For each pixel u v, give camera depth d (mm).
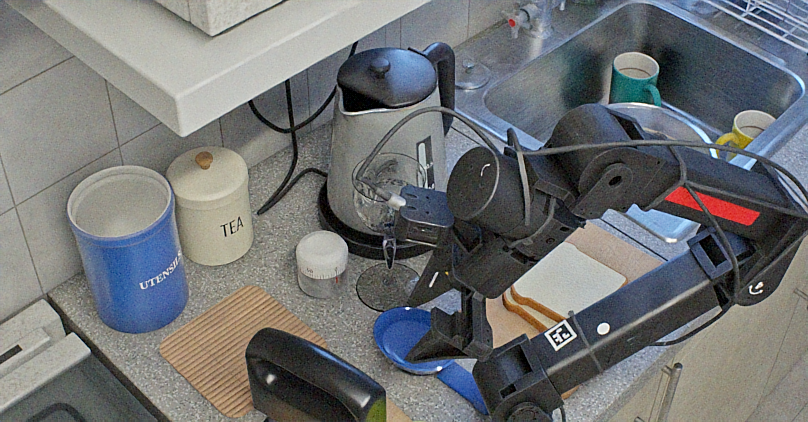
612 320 1046
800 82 1639
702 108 1821
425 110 922
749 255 1025
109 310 1248
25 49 1118
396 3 929
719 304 1053
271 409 1108
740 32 1746
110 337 1265
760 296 1035
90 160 1267
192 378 1216
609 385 1210
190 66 825
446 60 1360
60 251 1301
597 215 892
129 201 1276
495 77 1636
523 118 1720
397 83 1254
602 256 1338
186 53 838
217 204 1283
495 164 861
